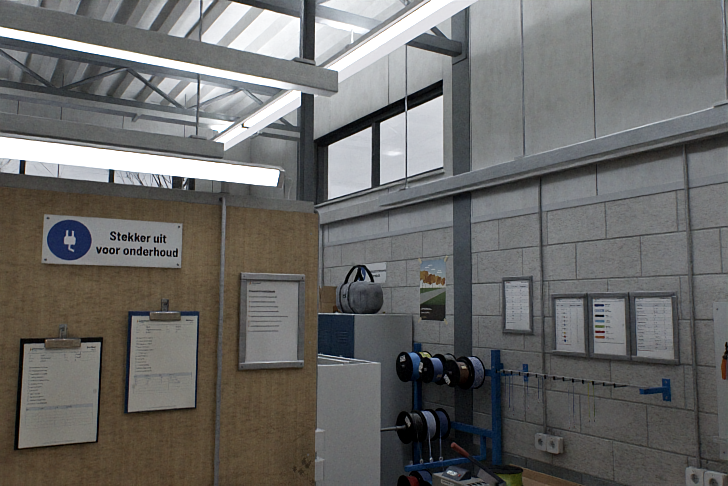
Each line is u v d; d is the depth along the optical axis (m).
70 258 2.033
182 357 2.171
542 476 3.624
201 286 2.239
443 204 4.580
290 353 2.380
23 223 1.978
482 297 4.178
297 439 2.371
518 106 4.000
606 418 3.327
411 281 4.855
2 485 1.893
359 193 5.533
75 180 2.082
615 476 3.262
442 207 4.587
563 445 3.549
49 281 2.001
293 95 4.737
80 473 1.999
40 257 1.994
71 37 1.639
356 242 5.578
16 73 6.190
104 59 5.673
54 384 1.970
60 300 2.012
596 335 3.404
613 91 3.407
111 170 7.084
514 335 3.916
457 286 4.388
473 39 4.404
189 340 2.188
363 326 4.571
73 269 2.038
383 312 5.005
